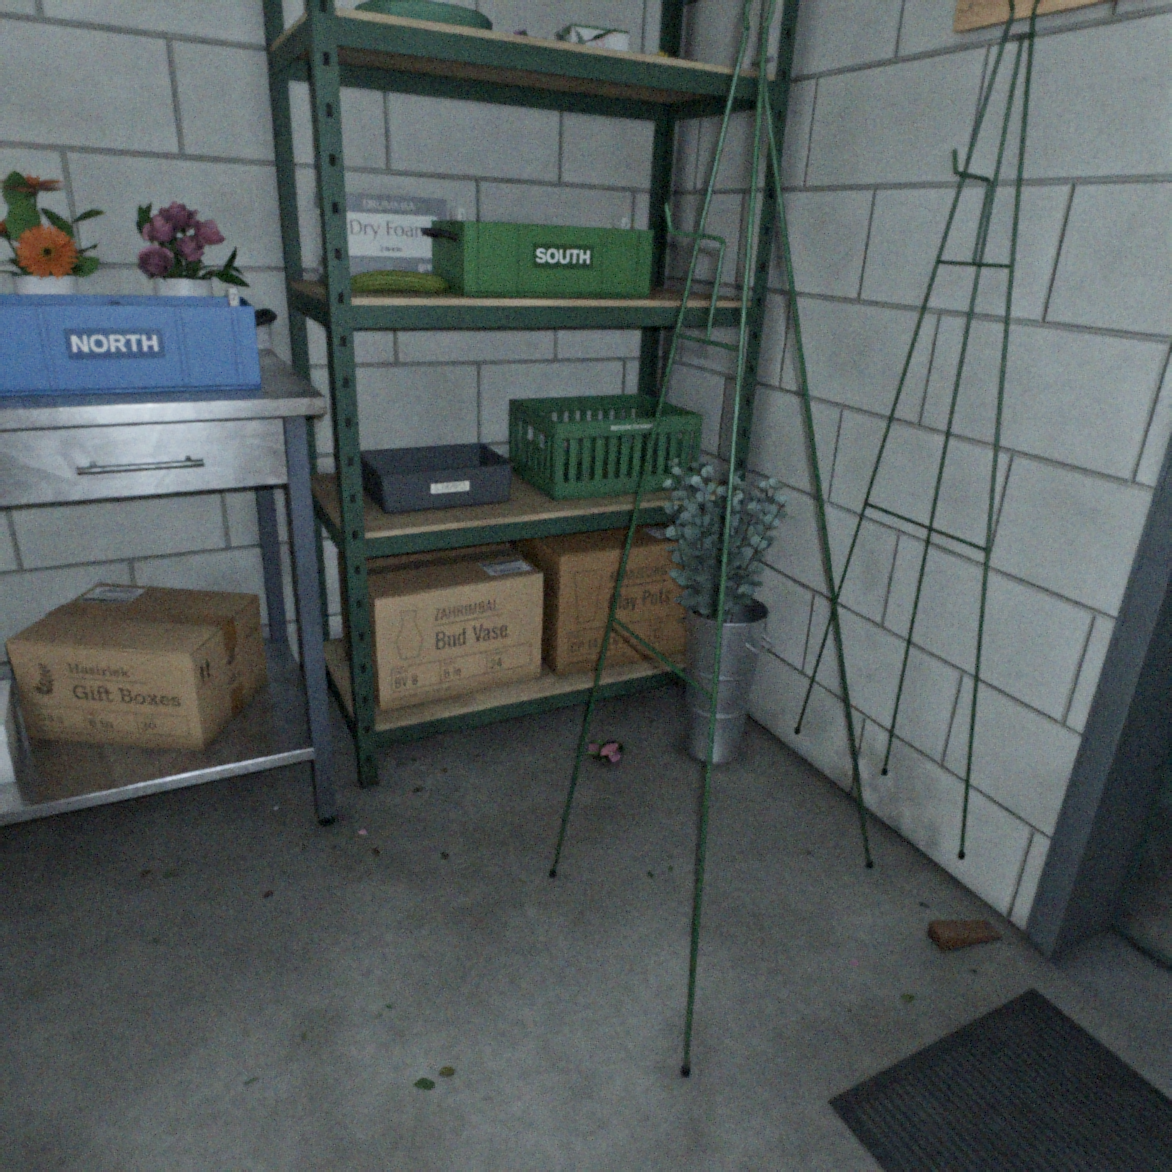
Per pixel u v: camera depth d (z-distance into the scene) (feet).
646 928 4.900
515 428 6.665
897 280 5.164
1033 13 4.019
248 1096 3.861
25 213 4.780
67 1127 3.695
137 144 5.365
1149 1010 4.500
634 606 6.735
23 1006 4.243
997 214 4.525
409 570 6.240
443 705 6.178
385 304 4.945
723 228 6.565
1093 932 4.943
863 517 5.670
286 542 6.648
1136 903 4.871
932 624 5.276
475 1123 3.791
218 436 4.420
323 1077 3.962
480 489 5.937
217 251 5.761
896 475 5.372
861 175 5.302
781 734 6.762
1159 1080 4.138
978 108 4.541
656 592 6.780
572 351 7.165
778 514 5.459
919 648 5.393
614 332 7.276
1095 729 4.379
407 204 5.713
